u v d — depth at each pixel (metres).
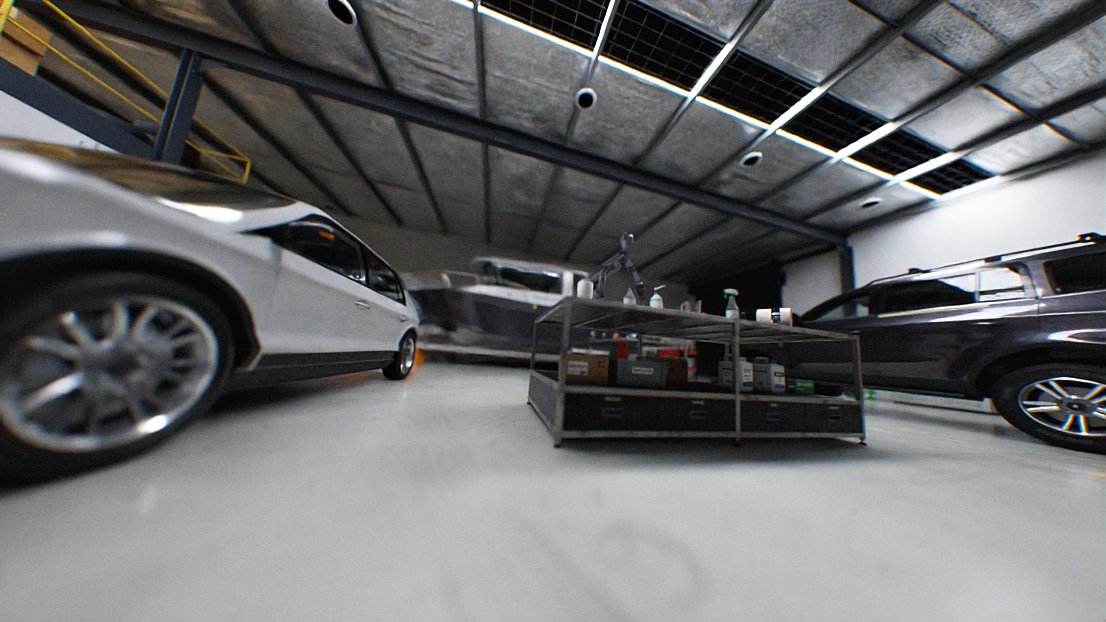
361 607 0.445
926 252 5.961
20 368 0.665
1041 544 0.791
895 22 3.133
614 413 1.416
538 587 0.510
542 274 7.431
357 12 3.597
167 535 0.566
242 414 1.432
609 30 3.535
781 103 4.199
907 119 4.118
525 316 6.978
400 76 4.381
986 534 0.822
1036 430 2.372
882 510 0.923
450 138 5.544
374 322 2.420
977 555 0.715
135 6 3.816
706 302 12.071
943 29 3.125
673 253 9.900
